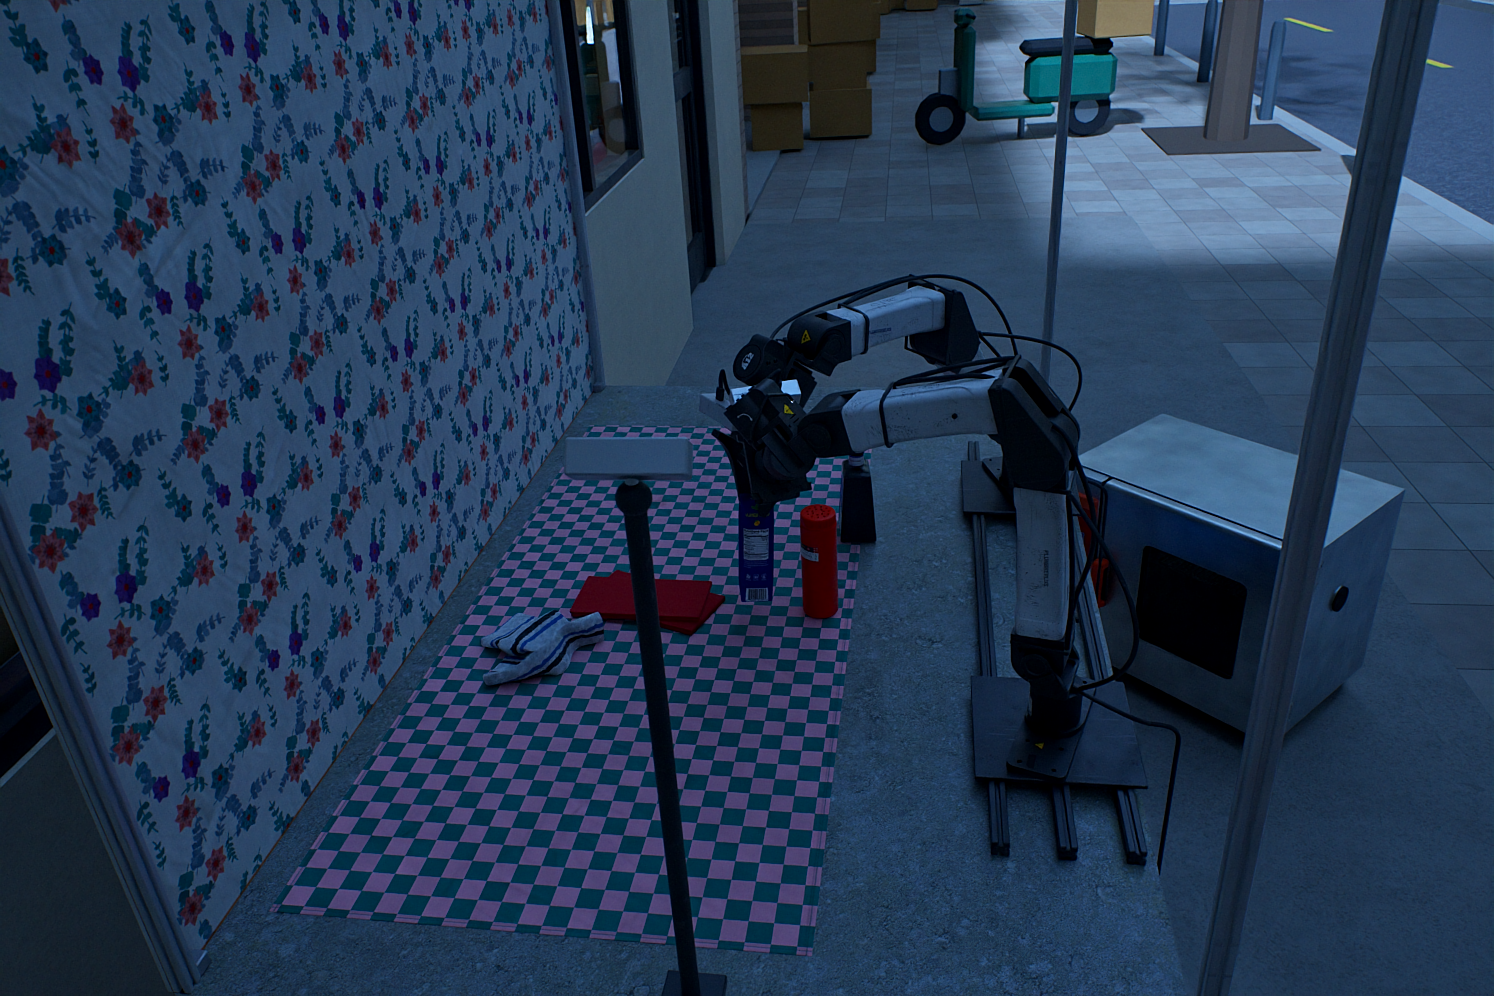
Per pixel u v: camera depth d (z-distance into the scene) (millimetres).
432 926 1191
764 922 1172
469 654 1633
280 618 1309
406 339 1612
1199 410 4306
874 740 1420
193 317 1143
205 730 1176
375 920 1202
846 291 5871
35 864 1329
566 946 1159
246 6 1221
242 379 1227
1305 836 2360
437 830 1317
